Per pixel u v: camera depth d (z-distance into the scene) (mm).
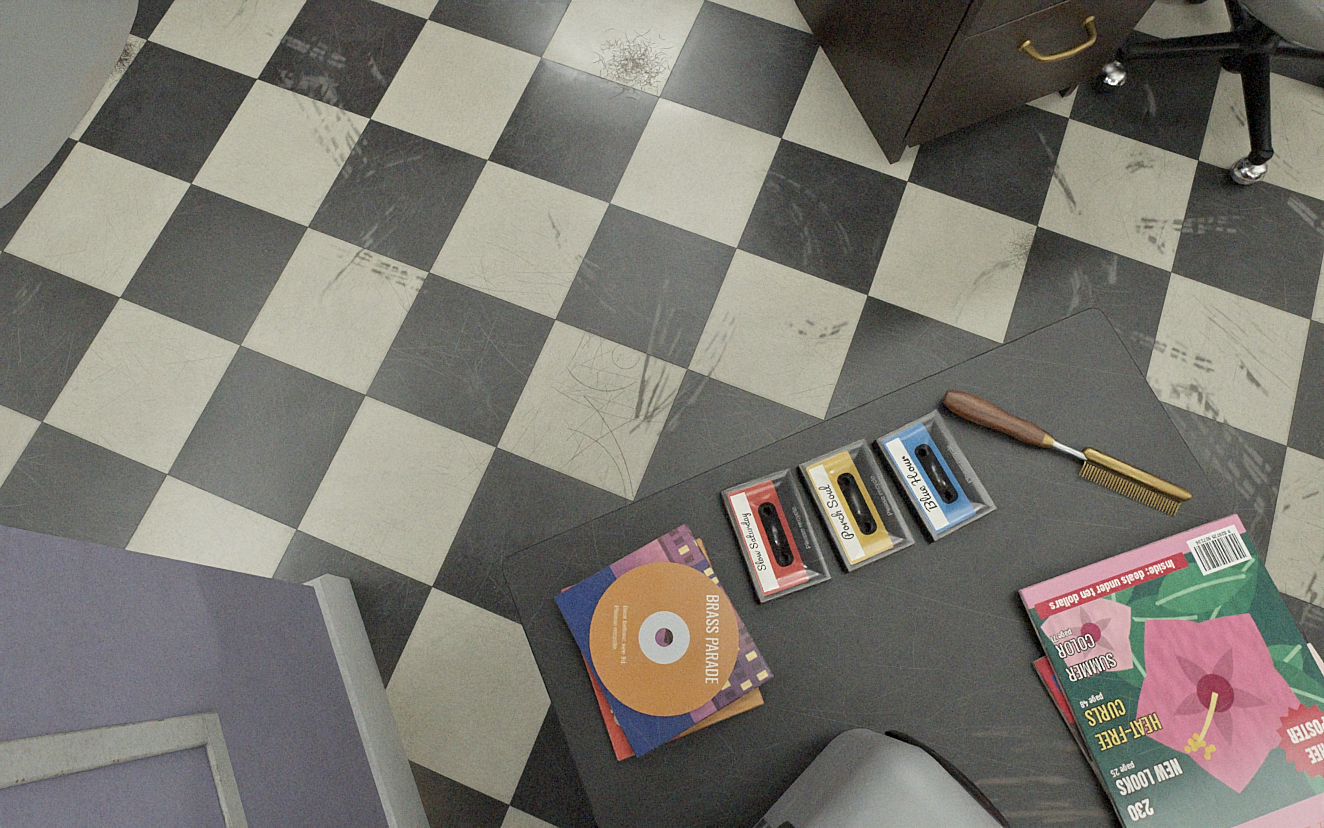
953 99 1263
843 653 670
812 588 684
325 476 1281
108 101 1472
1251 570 676
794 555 680
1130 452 717
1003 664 667
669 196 1418
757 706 650
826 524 688
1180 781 631
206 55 1500
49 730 550
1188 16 1524
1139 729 641
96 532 1257
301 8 1529
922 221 1405
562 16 1523
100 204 1414
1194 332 1349
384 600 1229
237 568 1242
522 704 1188
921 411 727
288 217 1407
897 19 1242
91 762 568
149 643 700
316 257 1386
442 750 1171
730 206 1413
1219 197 1419
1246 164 1381
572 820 1146
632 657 647
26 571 589
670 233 1398
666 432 1301
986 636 674
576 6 1530
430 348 1340
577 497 1273
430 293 1367
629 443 1296
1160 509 703
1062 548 693
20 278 1375
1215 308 1361
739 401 1316
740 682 644
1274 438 1299
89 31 1501
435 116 1463
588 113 1464
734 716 656
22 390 1320
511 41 1508
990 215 1409
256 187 1423
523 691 1193
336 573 1240
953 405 712
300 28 1516
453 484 1278
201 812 676
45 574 608
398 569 1242
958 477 698
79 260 1385
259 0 1534
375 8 1529
